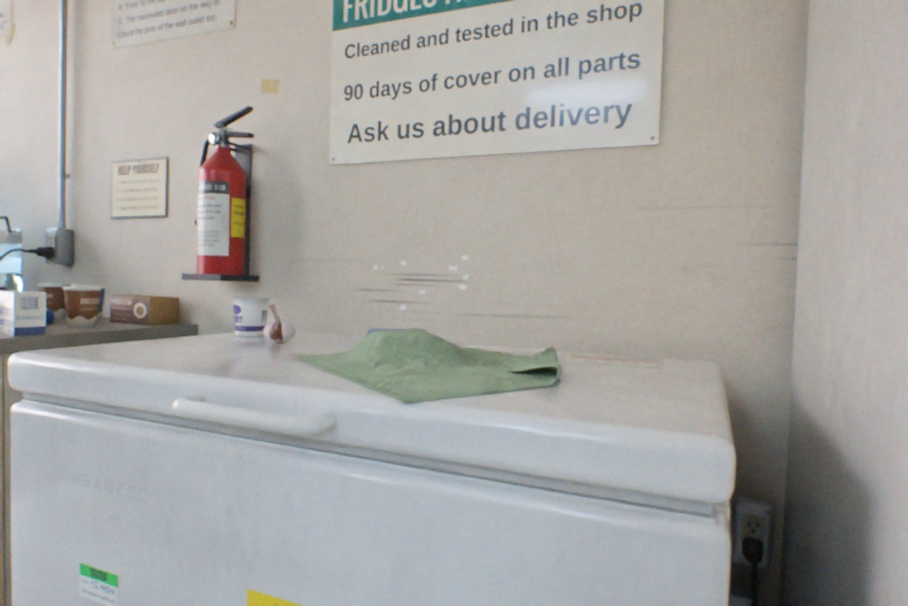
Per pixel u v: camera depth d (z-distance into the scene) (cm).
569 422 51.5
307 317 139.0
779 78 98.9
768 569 101.2
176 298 149.6
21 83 180.6
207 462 68.1
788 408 99.5
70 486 78.1
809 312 78.5
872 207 49.7
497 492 54.4
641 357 98.6
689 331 105.5
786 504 91.0
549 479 53.3
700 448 46.7
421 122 125.5
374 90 129.9
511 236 118.5
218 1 147.8
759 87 100.2
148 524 72.3
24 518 82.3
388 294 130.1
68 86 171.7
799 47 97.6
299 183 139.1
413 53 125.9
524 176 117.1
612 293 110.8
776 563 100.7
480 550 54.6
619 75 109.0
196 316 153.2
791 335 99.1
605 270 111.2
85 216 169.9
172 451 70.3
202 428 70.2
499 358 90.8
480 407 55.7
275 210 142.1
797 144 98.1
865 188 52.2
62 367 77.8
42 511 80.6
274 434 65.8
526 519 52.8
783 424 99.9
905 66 42.3
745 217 101.5
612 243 110.6
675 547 47.8
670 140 106.1
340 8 133.0
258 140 143.7
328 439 61.1
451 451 55.2
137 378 72.0
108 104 165.0
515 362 87.0
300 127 138.6
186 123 153.2
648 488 48.3
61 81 168.8
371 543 59.4
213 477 67.7
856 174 55.8
